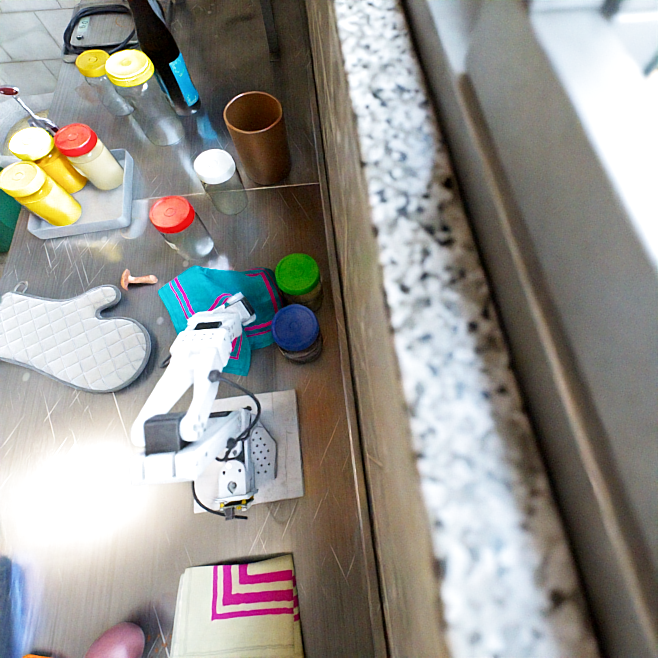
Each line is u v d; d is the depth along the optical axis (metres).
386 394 0.157
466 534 0.103
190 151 0.731
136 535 0.470
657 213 0.078
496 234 0.129
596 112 0.090
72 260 0.631
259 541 0.468
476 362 0.122
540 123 0.105
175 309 0.593
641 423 0.081
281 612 0.432
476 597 0.097
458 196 0.150
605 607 0.093
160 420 0.267
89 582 0.451
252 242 0.647
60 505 0.484
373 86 0.176
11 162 1.208
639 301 0.078
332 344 0.573
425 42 0.180
